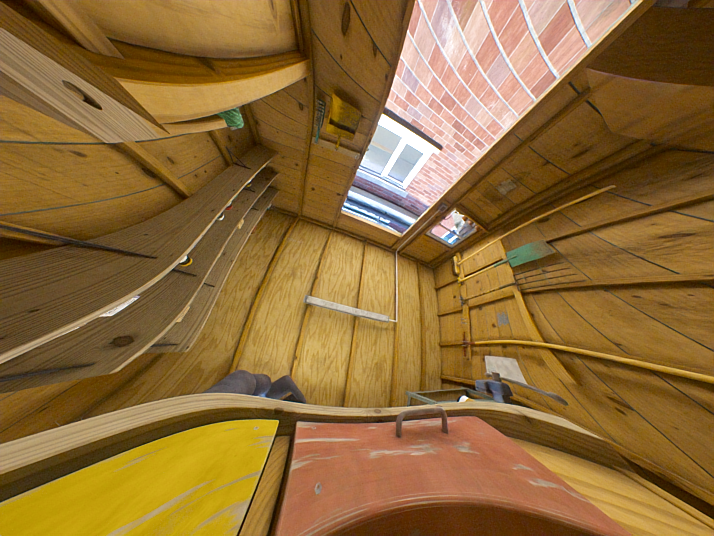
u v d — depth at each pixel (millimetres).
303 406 232
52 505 136
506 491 175
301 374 1289
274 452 167
